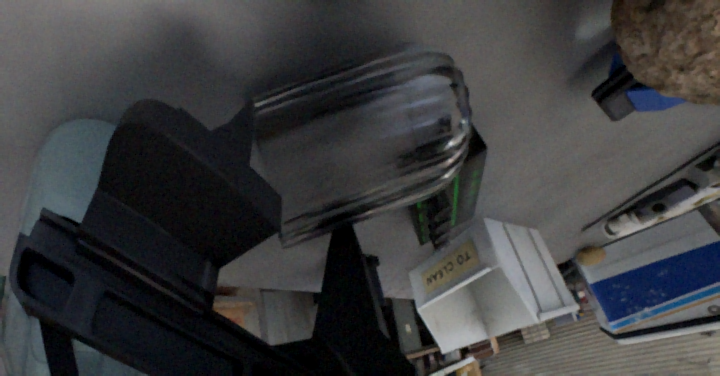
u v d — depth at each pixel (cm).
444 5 5.9
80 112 11.7
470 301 30.0
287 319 236.1
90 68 9.8
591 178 10.8
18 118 11.2
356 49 8.6
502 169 12.5
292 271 29.1
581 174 10.8
